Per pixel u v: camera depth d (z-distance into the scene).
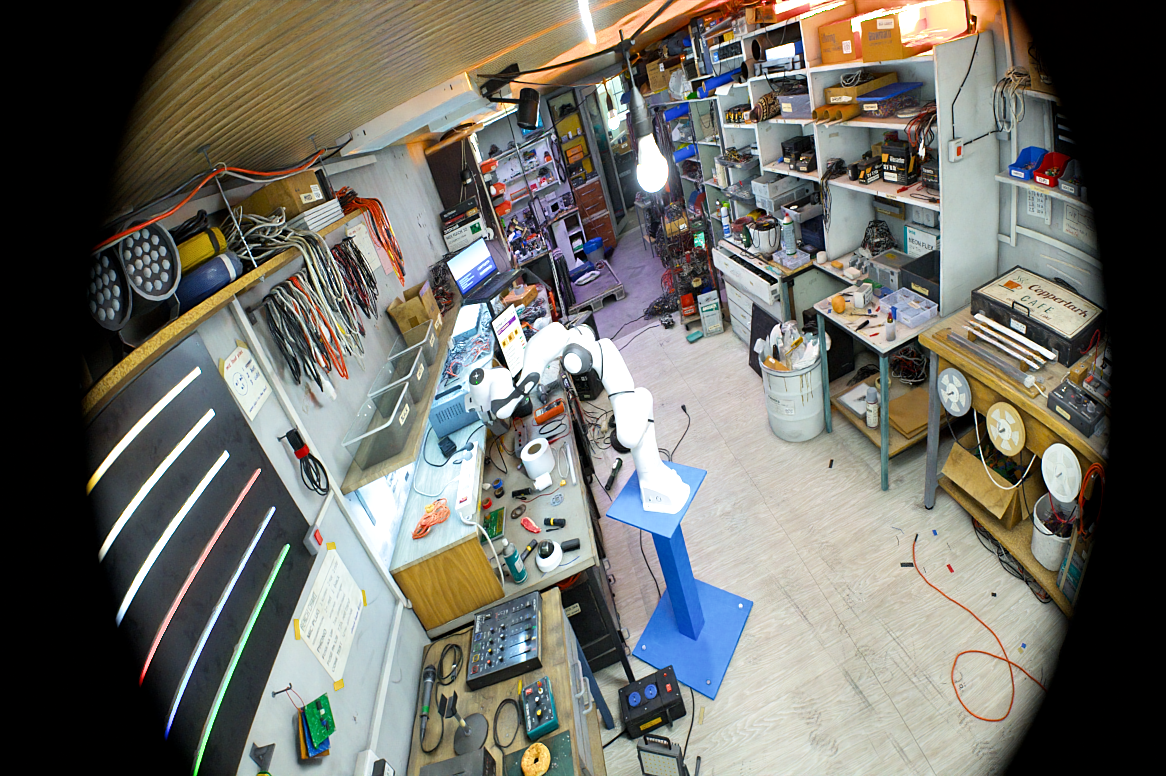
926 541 2.185
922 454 2.587
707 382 3.972
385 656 1.489
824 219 2.908
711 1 3.295
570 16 1.667
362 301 1.966
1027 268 1.939
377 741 1.300
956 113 1.803
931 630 1.867
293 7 0.557
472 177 4.654
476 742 1.375
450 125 3.305
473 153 4.578
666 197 6.473
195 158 0.922
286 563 1.163
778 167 3.363
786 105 2.974
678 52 4.594
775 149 3.515
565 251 7.459
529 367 1.774
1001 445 1.631
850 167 2.575
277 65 0.729
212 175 0.868
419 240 3.468
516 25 1.401
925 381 2.715
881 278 2.577
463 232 4.265
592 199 7.813
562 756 1.271
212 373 1.085
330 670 1.211
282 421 1.343
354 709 1.253
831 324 3.209
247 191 1.412
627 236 8.428
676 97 5.020
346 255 1.942
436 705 1.538
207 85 0.613
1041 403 1.425
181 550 0.848
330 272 1.282
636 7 2.140
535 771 1.234
